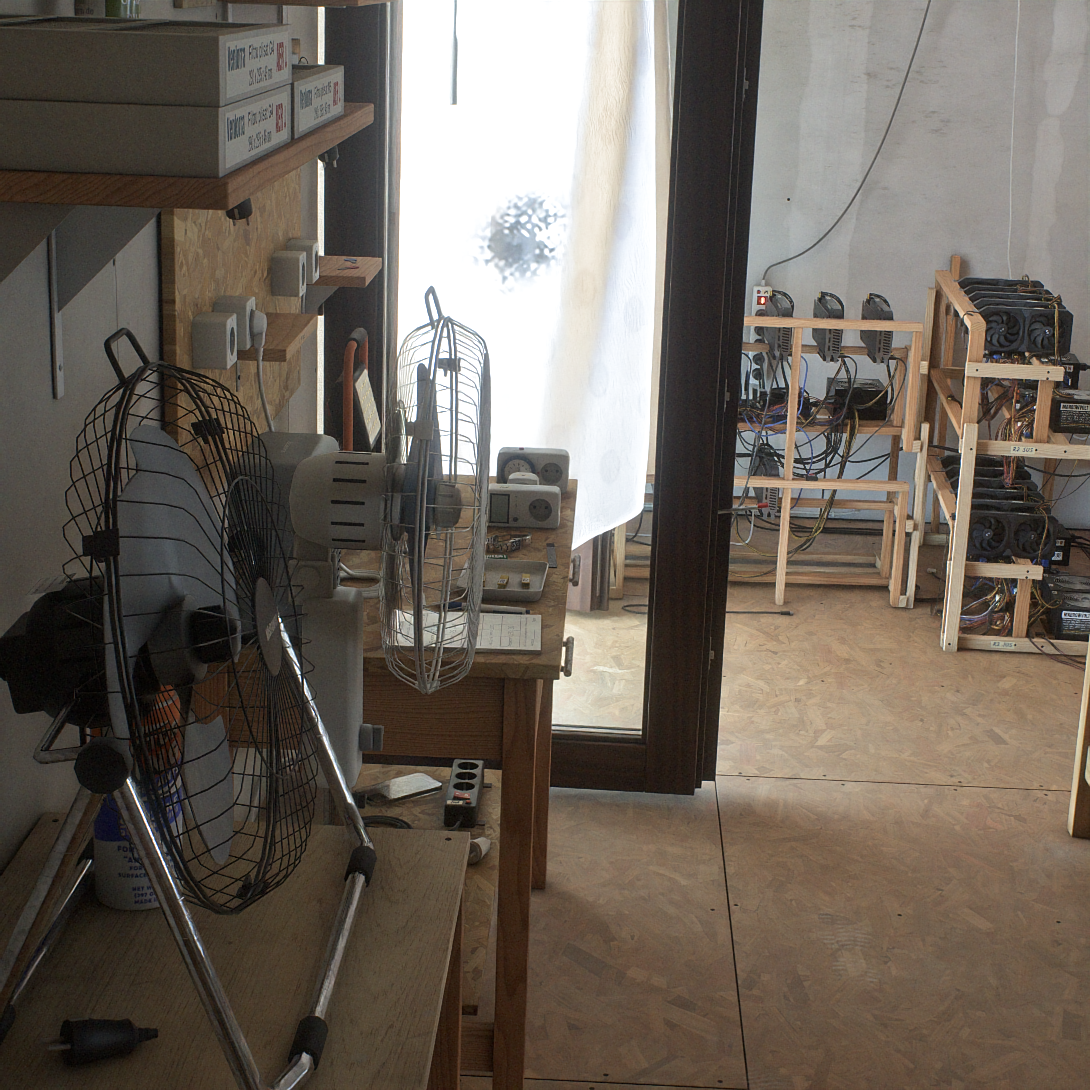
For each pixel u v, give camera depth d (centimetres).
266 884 176.2
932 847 395.4
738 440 624.5
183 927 146.8
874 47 589.7
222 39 130.6
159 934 181.3
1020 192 600.0
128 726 146.6
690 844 392.8
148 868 145.5
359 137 379.0
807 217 604.3
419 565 202.1
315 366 385.1
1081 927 364.1
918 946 354.8
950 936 358.9
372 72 375.5
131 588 158.4
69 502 212.1
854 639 517.8
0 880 190.6
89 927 182.1
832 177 600.7
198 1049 162.5
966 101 593.1
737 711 464.4
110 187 131.1
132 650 159.5
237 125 136.8
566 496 343.8
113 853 184.0
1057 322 504.7
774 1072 312.4
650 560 399.6
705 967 344.5
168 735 173.6
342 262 368.4
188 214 254.0
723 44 369.5
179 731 184.7
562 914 361.9
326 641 223.4
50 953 177.1
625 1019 326.5
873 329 522.5
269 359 285.9
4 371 187.4
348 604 222.5
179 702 184.2
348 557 304.2
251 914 185.7
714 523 397.1
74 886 185.1
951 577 505.4
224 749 183.5
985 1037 325.0
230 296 277.5
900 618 536.1
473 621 220.5
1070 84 590.6
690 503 394.4
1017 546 514.0
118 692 146.4
